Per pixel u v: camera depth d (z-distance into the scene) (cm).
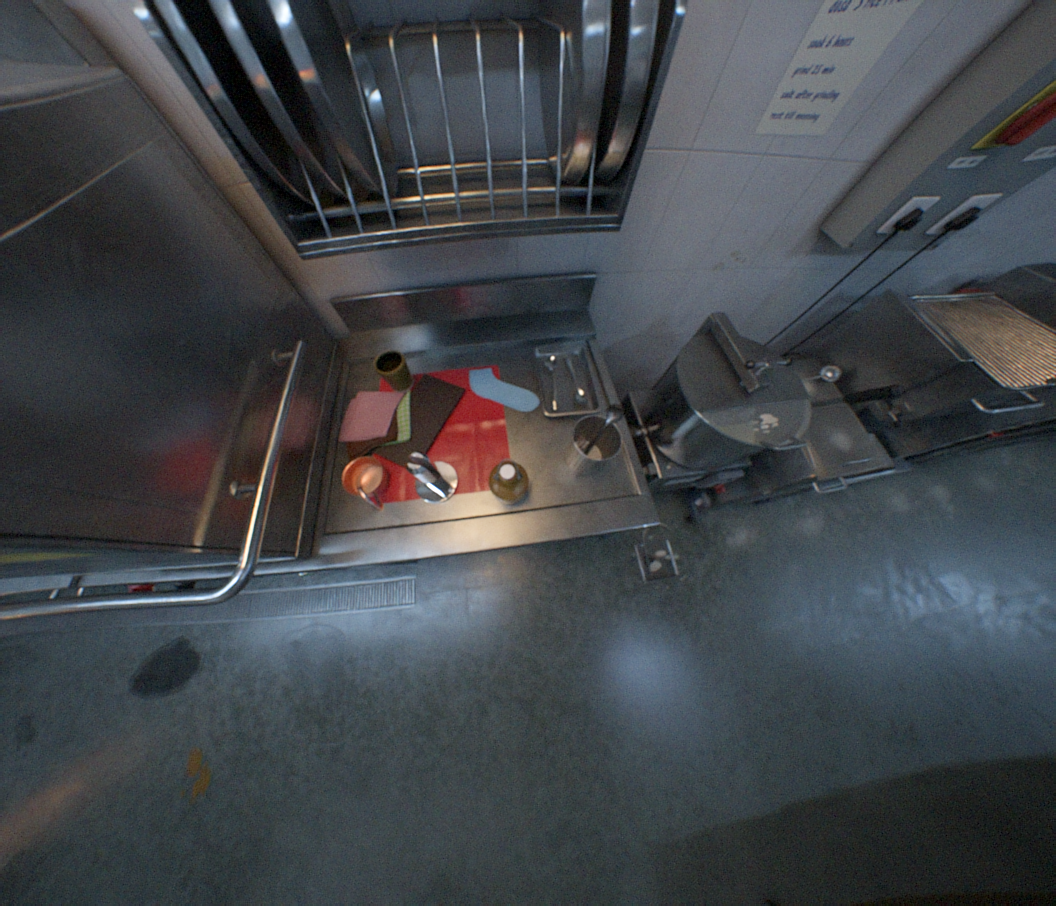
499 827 92.9
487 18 35.4
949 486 149.2
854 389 94.8
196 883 84.9
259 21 24.3
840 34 38.8
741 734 103.9
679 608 126.6
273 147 31.4
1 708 106.1
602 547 139.5
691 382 76.0
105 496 26.7
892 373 82.6
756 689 110.8
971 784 94.0
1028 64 39.9
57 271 24.2
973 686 106.6
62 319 24.3
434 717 109.4
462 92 42.7
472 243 67.8
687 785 97.2
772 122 48.9
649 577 133.5
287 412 50.9
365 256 66.8
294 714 108.4
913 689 106.8
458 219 38.1
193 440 37.5
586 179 47.7
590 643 121.3
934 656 111.9
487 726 108.1
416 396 75.7
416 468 51.0
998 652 111.9
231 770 98.6
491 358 83.8
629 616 125.8
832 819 90.2
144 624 121.4
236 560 49.7
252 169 28.7
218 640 119.9
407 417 71.5
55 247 24.1
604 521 61.5
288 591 131.2
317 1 27.5
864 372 90.8
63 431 23.9
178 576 57.1
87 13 30.9
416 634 123.3
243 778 97.6
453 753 103.8
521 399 76.5
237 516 43.4
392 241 39.0
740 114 47.8
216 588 37.1
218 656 117.0
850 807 91.4
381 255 67.2
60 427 23.7
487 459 69.5
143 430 31.1
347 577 133.7
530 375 80.9
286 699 110.8
